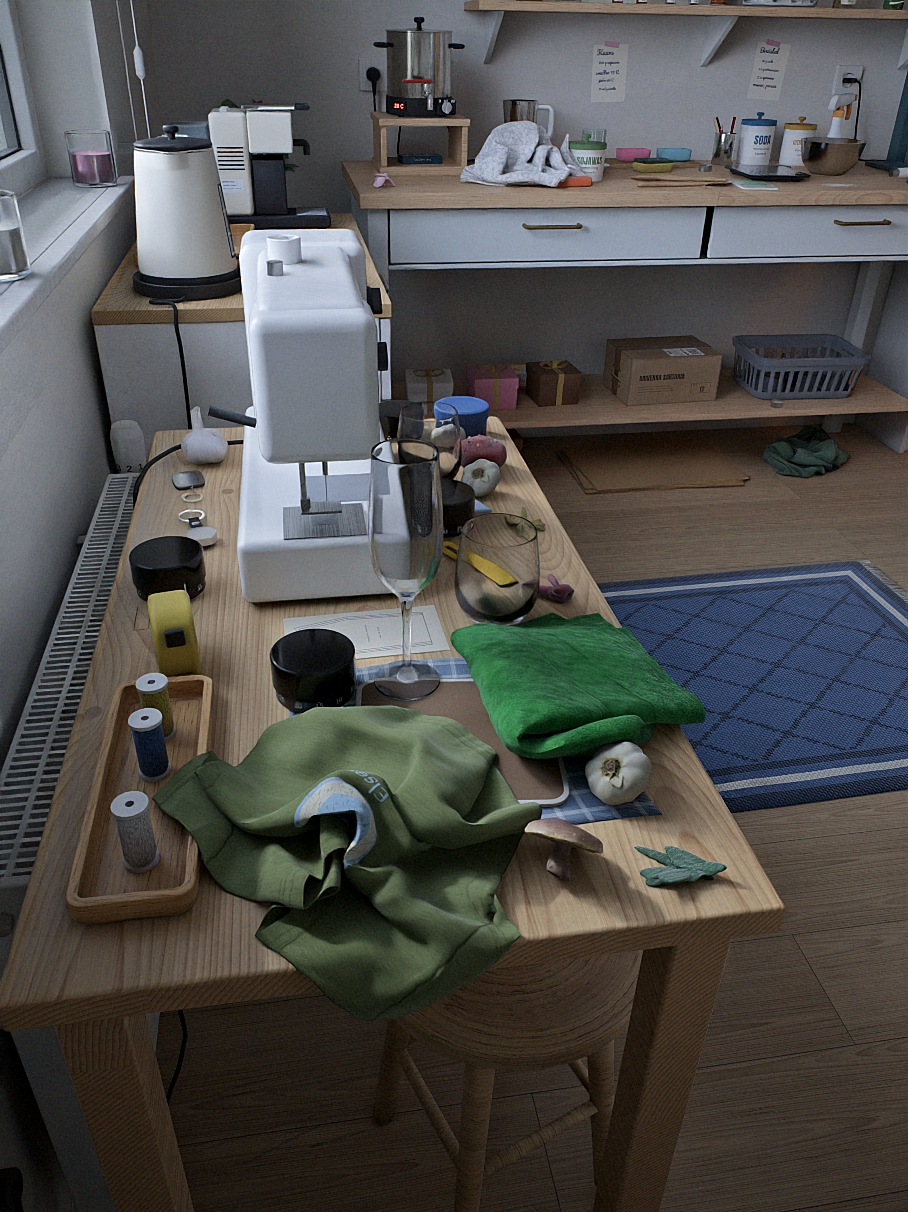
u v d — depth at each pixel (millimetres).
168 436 1306
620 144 2859
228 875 628
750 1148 1210
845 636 2238
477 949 575
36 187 1719
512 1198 1154
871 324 3304
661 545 2633
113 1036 606
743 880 636
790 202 2367
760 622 2286
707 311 3182
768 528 2735
